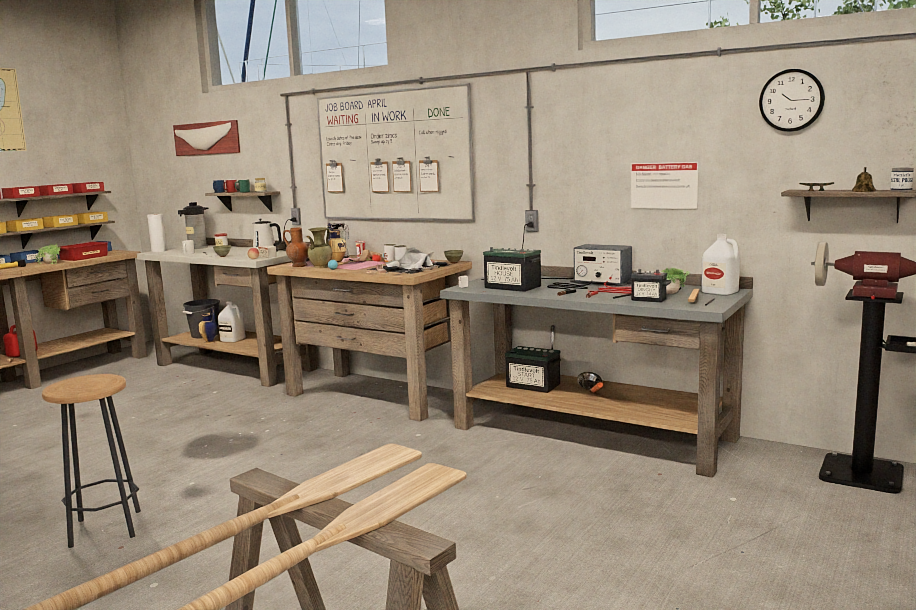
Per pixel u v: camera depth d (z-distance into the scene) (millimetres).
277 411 4653
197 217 5703
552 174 4280
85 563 2944
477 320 4742
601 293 3828
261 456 3960
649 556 2853
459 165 4578
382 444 4064
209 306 5642
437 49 4528
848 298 3258
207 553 2996
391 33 4684
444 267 4480
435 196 4715
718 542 2929
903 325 3464
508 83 4319
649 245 4053
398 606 1637
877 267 3205
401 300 4306
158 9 5800
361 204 5046
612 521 3133
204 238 5773
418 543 1655
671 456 3756
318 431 4290
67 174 5869
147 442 4212
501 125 4394
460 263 4611
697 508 3211
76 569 2901
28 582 2816
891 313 3482
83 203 6000
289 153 5305
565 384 4256
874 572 2669
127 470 3277
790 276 3695
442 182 4667
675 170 3894
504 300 3877
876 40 3294
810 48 3456
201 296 6014
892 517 3050
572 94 4125
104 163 6127
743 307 3779
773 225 3693
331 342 4666
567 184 4242
